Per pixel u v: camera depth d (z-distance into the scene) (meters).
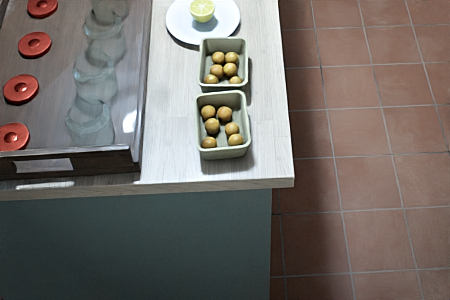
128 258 1.471
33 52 1.418
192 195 1.299
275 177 1.233
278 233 2.105
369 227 2.120
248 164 1.252
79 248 1.426
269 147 1.278
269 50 1.452
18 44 1.434
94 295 1.597
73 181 1.225
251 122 1.319
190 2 1.539
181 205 1.323
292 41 2.678
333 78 2.546
